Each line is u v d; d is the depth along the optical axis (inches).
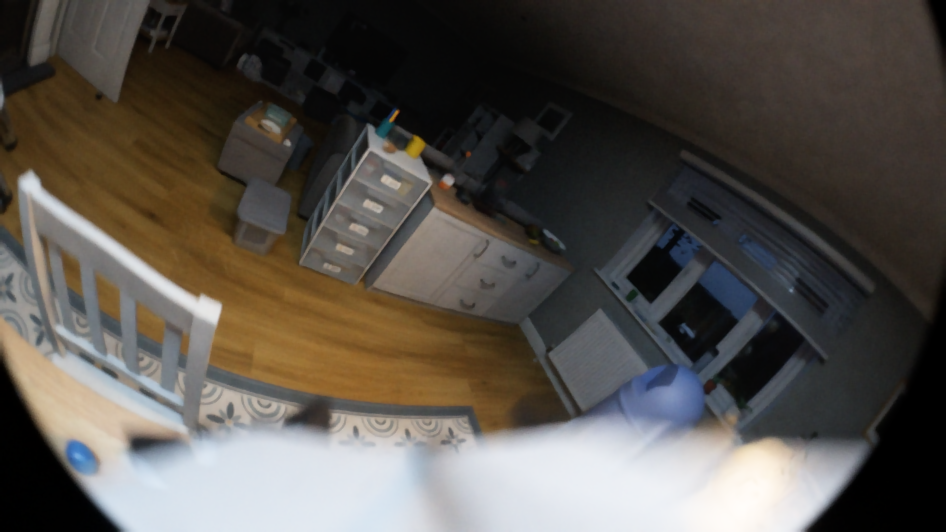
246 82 118.77
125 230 32.18
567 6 79.50
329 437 3.53
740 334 52.16
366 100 211.86
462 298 82.77
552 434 3.05
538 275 89.38
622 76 95.53
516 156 157.01
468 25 190.87
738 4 30.88
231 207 60.20
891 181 15.30
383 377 51.79
